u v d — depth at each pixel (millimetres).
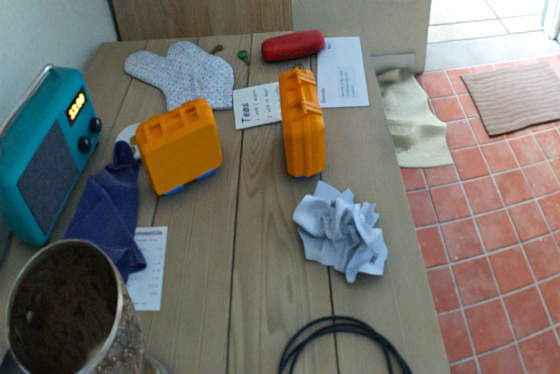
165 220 593
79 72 653
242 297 498
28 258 496
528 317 1044
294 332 459
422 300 485
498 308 1092
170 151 594
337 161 698
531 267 1188
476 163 1601
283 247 564
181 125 611
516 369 918
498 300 1115
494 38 2325
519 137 1692
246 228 590
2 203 457
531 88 1935
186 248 556
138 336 306
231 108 810
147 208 609
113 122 767
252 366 420
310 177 671
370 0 1907
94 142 683
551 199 1399
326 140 739
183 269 527
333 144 730
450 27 2442
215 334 452
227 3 1135
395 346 437
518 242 1277
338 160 700
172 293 494
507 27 2410
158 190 604
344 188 651
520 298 1103
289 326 466
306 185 658
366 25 1960
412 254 545
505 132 1709
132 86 861
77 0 925
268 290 508
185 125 611
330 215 585
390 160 694
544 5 2345
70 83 624
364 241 530
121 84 865
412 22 1977
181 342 438
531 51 2199
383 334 452
